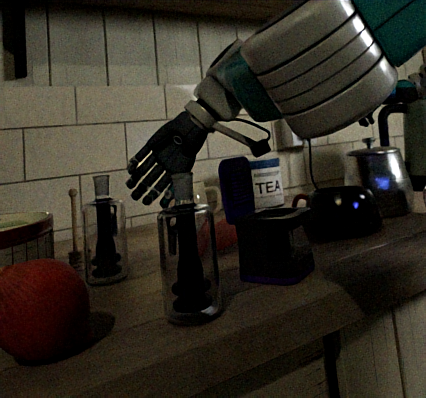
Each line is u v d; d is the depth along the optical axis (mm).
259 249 462
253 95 324
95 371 307
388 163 746
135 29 998
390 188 732
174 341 342
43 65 877
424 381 485
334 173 1243
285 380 389
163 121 985
